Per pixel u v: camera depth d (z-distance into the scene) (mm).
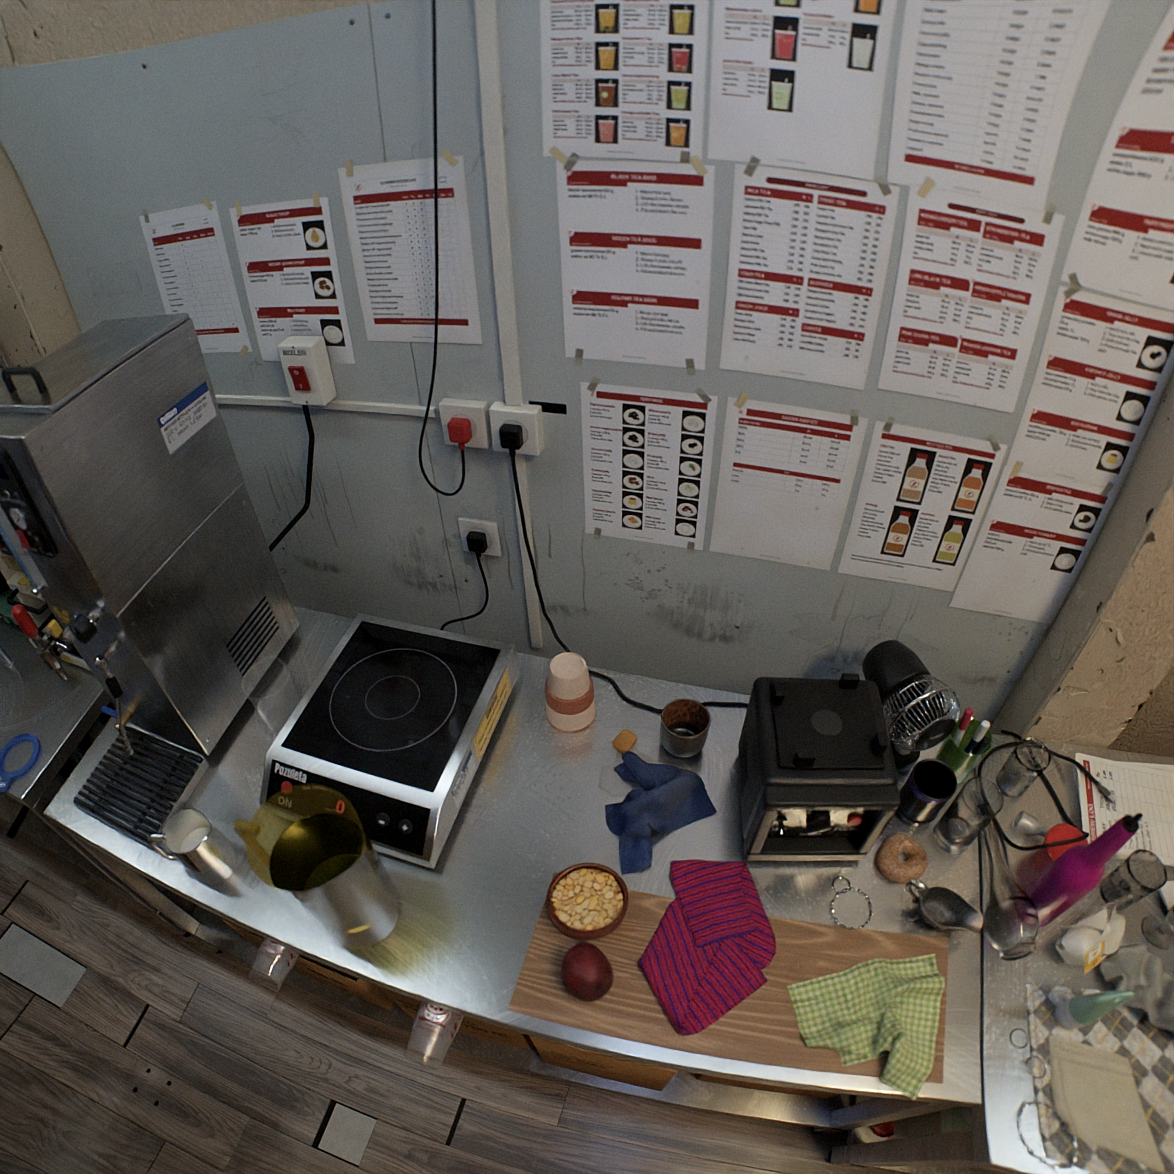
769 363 971
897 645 1116
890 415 969
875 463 1028
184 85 846
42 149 971
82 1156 1192
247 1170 1184
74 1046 1351
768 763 936
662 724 1142
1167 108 583
